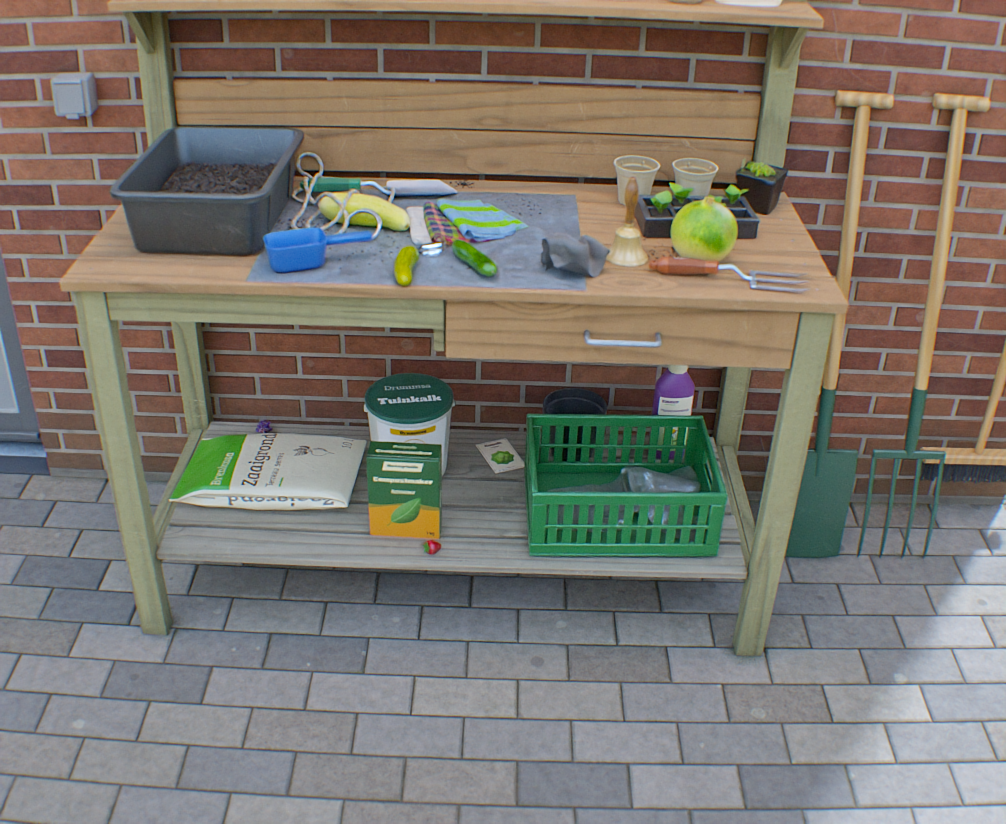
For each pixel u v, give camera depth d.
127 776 2.059
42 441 2.962
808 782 2.093
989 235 2.476
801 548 2.666
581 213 2.217
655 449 2.523
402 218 2.094
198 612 2.460
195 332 2.574
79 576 2.546
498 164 2.371
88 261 1.981
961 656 2.390
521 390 2.724
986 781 2.088
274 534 2.350
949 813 2.024
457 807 2.037
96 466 2.868
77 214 2.485
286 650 2.370
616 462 2.542
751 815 2.027
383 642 2.402
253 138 2.239
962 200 2.433
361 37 2.267
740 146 2.337
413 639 2.421
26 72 2.307
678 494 2.227
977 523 2.803
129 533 2.238
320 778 2.080
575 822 2.017
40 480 2.860
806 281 1.952
